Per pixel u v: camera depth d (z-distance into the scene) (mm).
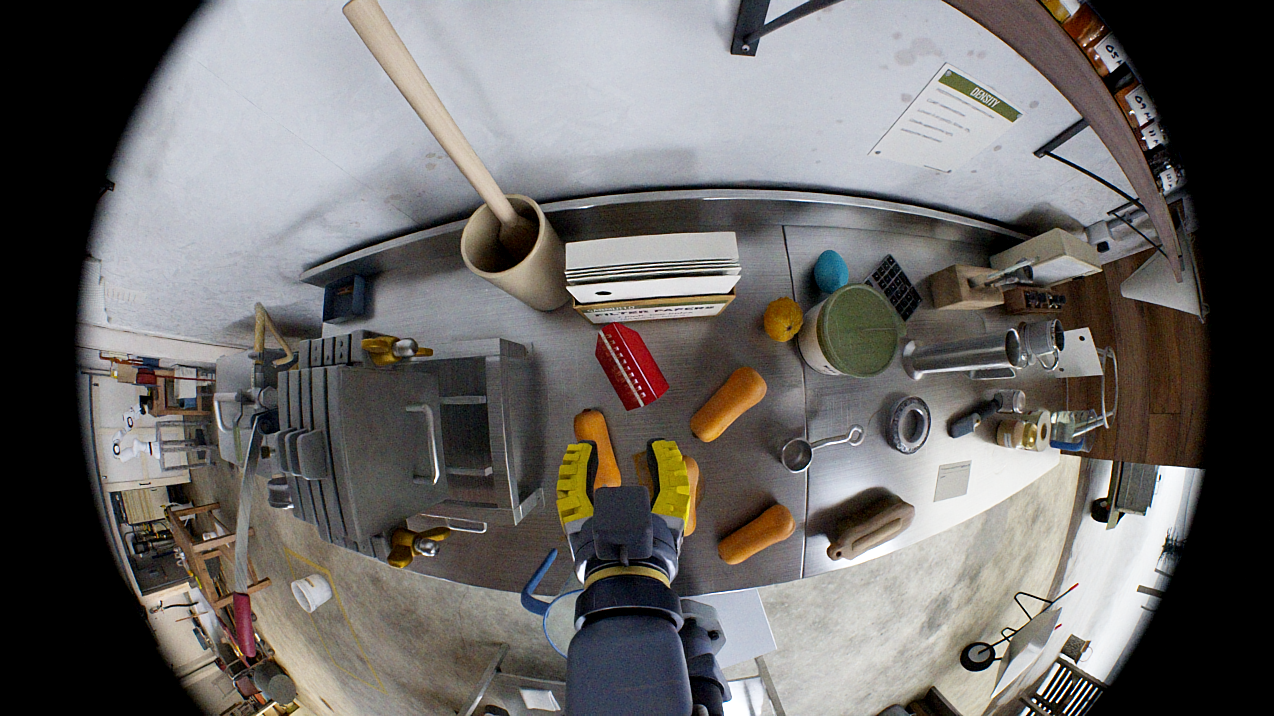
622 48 216
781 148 369
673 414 511
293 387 229
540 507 504
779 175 434
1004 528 1221
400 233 484
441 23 145
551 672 1272
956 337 502
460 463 510
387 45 110
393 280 549
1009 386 486
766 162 403
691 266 336
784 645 1250
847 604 1258
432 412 330
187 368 1044
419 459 340
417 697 1239
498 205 331
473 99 248
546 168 396
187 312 381
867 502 485
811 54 207
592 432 466
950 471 478
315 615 1307
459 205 446
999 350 286
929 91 203
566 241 540
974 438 482
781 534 434
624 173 429
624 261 339
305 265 478
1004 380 488
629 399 412
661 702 65
